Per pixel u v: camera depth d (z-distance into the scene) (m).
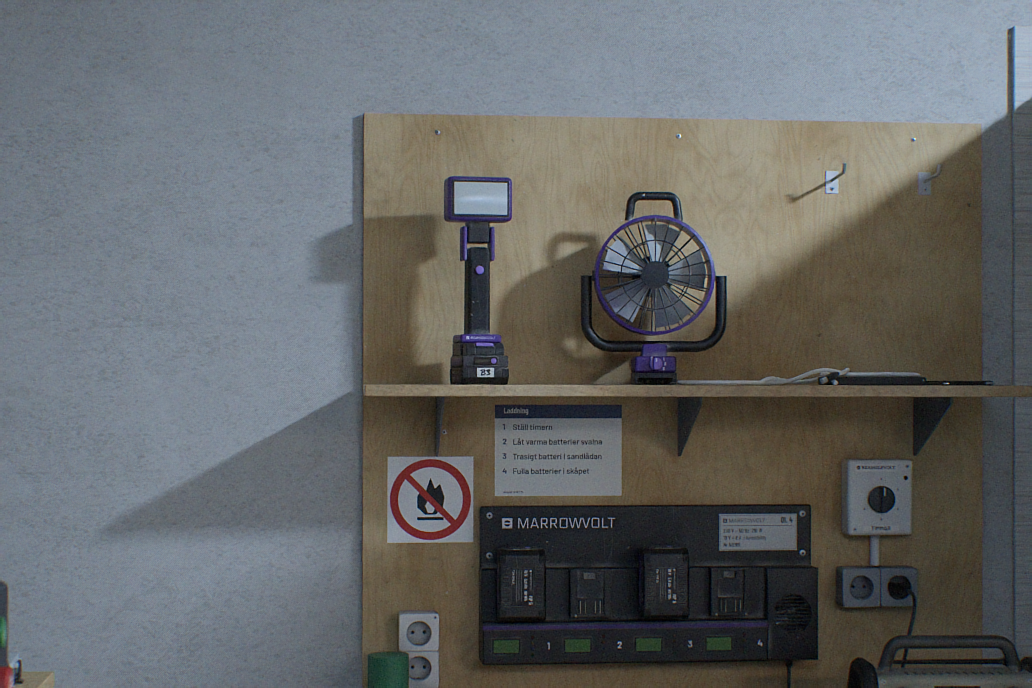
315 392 2.904
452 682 2.908
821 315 2.978
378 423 2.901
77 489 2.863
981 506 3.002
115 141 2.876
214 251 2.890
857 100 3.003
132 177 2.878
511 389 2.701
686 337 2.954
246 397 2.892
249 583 2.889
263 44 2.902
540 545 2.907
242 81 2.898
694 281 2.863
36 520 2.856
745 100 2.983
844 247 2.984
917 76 3.014
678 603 2.838
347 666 2.904
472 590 2.913
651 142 2.952
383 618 2.898
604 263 2.844
